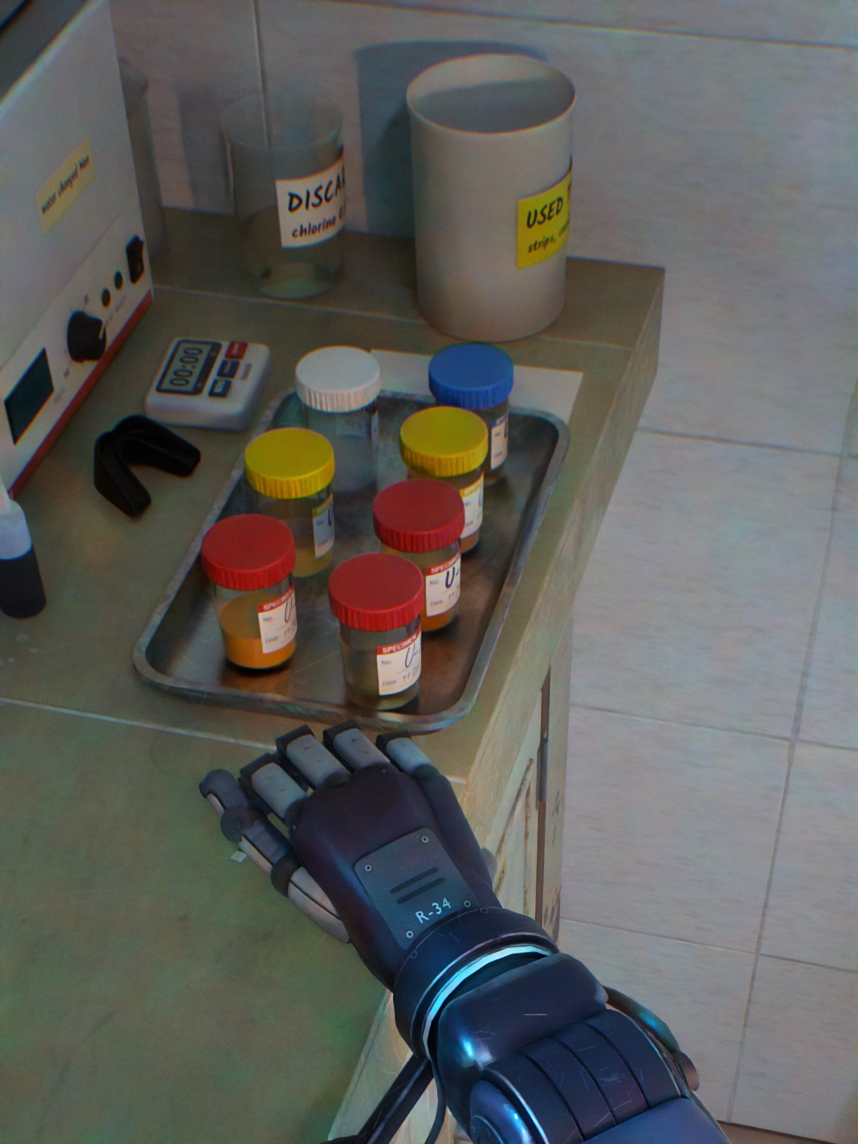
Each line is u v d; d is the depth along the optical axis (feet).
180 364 3.580
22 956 2.694
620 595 4.565
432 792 2.243
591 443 3.498
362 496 3.396
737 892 5.242
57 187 3.277
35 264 3.253
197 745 2.981
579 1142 1.918
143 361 3.709
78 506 3.403
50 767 2.954
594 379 3.635
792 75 3.552
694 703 4.761
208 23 3.782
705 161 3.715
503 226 3.532
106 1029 2.602
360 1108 2.626
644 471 4.282
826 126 3.605
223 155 3.983
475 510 3.211
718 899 5.284
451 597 3.096
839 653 4.522
